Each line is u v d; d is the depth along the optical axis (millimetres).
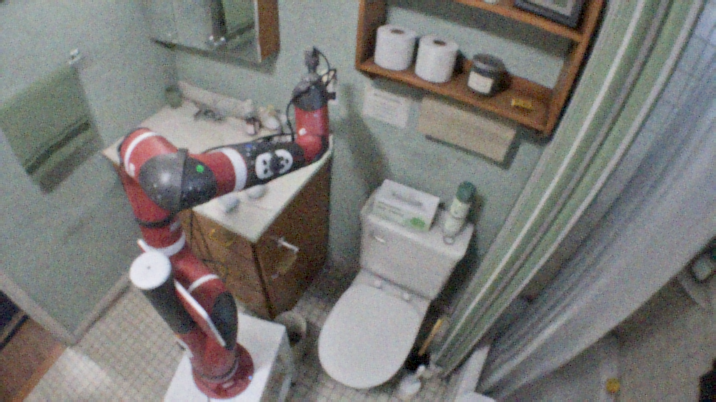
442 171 1385
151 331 1750
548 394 1554
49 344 1572
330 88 1339
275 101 1559
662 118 829
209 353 837
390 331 1439
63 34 1074
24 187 1143
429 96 1120
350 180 1661
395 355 1369
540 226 865
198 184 607
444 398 1510
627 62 527
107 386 1492
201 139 1726
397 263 1535
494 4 783
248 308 1917
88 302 1659
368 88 1297
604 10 684
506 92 1015
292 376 1496
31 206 1200
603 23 671
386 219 1417
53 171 1264
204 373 897
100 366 1558
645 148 913
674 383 899
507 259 987
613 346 1411
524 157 1174
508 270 1015
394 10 1059
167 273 616
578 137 675
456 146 1283
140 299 1873
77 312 1595
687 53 681
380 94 1292
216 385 954
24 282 1237
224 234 1344
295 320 1703
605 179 658
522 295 1598
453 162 1334
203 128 1692
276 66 1427
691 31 403
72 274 1513
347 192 1724
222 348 840
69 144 1228
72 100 1171
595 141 661
